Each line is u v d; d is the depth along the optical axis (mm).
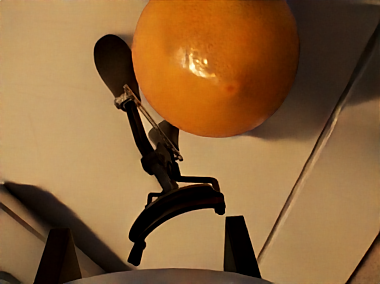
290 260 261
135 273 63
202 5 113
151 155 126
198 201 105
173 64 115
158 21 119
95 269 225
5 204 189
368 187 242
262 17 113
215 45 110
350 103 211
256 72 112
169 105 124
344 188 239
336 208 246
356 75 206
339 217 250
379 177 240
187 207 101
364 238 263
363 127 220
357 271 302
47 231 206
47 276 79
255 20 112
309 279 273
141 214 110
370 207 251
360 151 228
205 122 124
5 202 189
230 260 90
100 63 166
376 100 213
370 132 223
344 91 213
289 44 120
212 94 112
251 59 111
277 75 118
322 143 222
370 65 203
